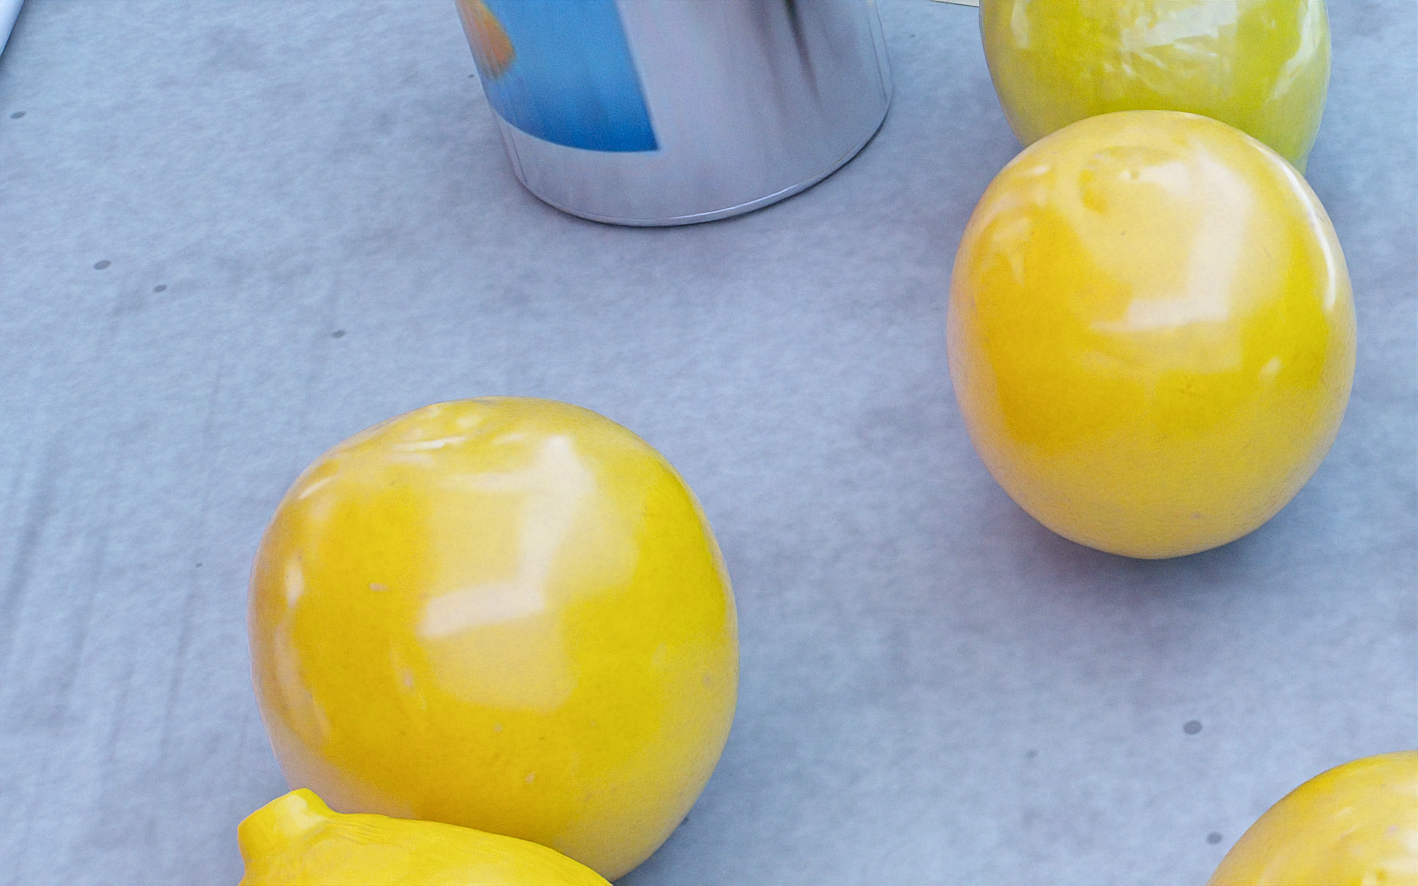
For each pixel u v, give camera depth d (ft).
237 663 1.528
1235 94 1.626
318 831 1.147
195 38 1.996
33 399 1.710
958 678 1.476
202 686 1.518
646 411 1.658
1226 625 1.489
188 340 1.741
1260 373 1.383
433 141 1.882
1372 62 1.868
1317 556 1.522
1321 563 1.518
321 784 1.281
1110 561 1.532
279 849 1.141
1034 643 1.490
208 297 1.772
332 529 1.263
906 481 1.594
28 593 1.583
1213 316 1.369
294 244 1.807
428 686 1.248
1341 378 1.442
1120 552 1.462
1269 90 1.637
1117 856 1.377
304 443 1.660
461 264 1.778
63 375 1.725
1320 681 1.453
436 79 1.937
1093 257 1.369
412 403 1.680
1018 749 1.435
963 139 1.838
